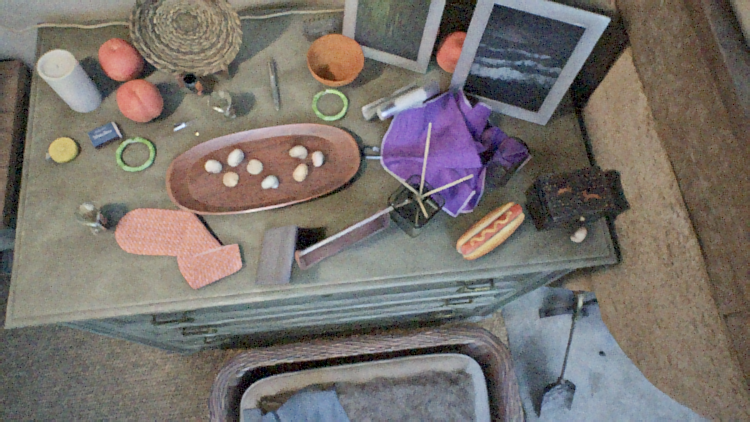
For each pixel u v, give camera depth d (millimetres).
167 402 1795
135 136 1054
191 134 1060
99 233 984
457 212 1017
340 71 1115
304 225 1005
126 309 943
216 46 1076
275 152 1043
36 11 1182
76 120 1060
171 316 1120
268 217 1008
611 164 1043
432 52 1150
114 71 1037
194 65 1090
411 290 1160
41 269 957
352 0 1031
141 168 1023
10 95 1268
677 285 878
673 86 835
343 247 983
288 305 1150
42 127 1052
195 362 1842
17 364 1818
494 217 978
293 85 1109
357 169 1028
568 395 1770
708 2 705
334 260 984
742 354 749
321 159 1023
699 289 822
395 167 1051
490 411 1615
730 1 692
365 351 1491
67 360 1829
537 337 1901
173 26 1033
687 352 871
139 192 1014
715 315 794
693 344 852
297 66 1124
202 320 1204
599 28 883
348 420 1441
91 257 968
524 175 1059
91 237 981
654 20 865
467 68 1031
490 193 1043
